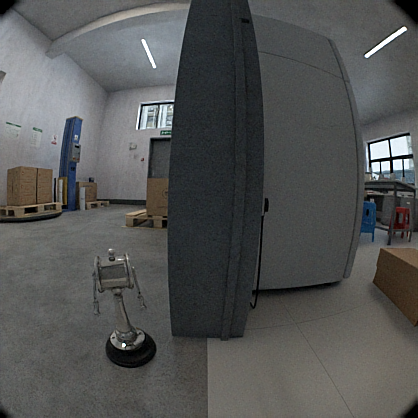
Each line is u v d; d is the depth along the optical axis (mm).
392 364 129
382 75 1250
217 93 342
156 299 600
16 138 1715
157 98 4611
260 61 519
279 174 579
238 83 327
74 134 2720
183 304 404
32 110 1895
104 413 129
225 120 351
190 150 359
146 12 1414
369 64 1220
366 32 619
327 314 465
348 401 113
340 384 174
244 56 325
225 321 397
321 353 300
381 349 207
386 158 2881
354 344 283
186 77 336
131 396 196
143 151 4826
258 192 370
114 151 4819
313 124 552
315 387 197
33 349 198
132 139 4777
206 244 384
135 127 4730
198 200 372
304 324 440
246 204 373
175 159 362
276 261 618
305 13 880
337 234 606
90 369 233
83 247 1055
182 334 417
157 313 517
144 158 4853
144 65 3424
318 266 622
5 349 125
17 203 1542
